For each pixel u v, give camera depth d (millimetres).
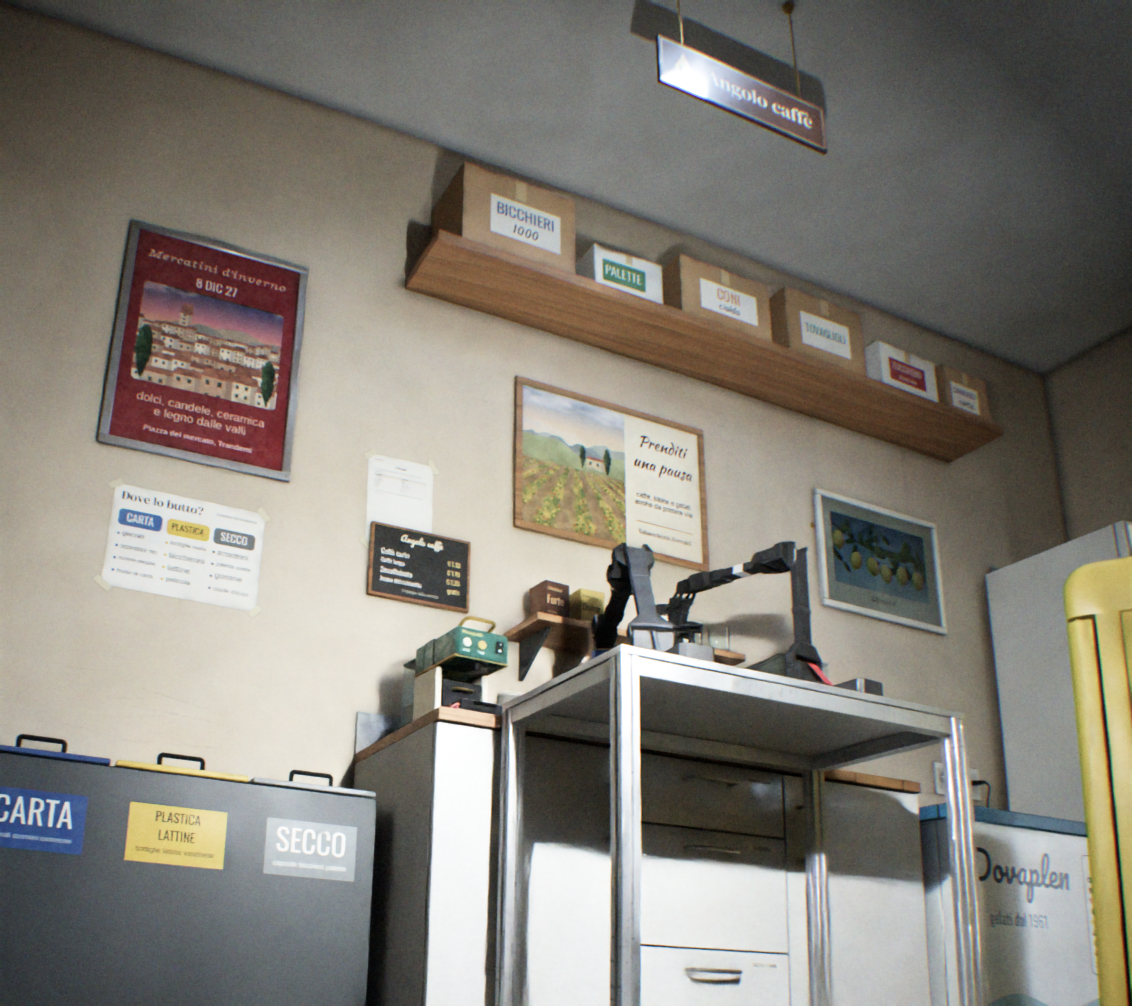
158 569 2794
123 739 2663
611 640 2751
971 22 2885
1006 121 3213
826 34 2967
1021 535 4195
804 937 2629
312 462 3037
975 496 4135
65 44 3042
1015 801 3732
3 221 2845
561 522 3309
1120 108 3122
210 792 2390
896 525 3902
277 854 2415
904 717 2192
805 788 2651
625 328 3426
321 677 2901
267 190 3190
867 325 4118
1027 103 3138
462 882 2312
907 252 3838
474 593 3141
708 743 2534
